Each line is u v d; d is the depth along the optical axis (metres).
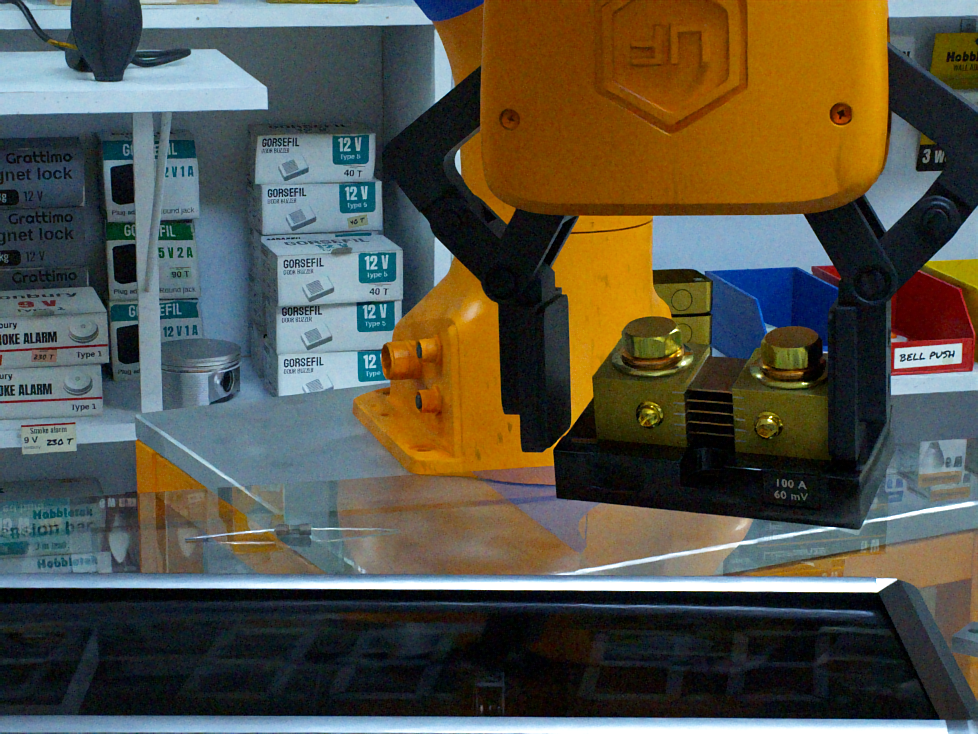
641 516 1.169
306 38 2.266
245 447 1.291
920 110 0.545
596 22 0.540
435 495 1.202
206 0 2.035
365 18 2.036
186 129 2.258
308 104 2.283
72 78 1.770
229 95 1.722
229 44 2.248
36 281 2.188
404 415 1.327
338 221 2.220
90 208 2.253
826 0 0.526
